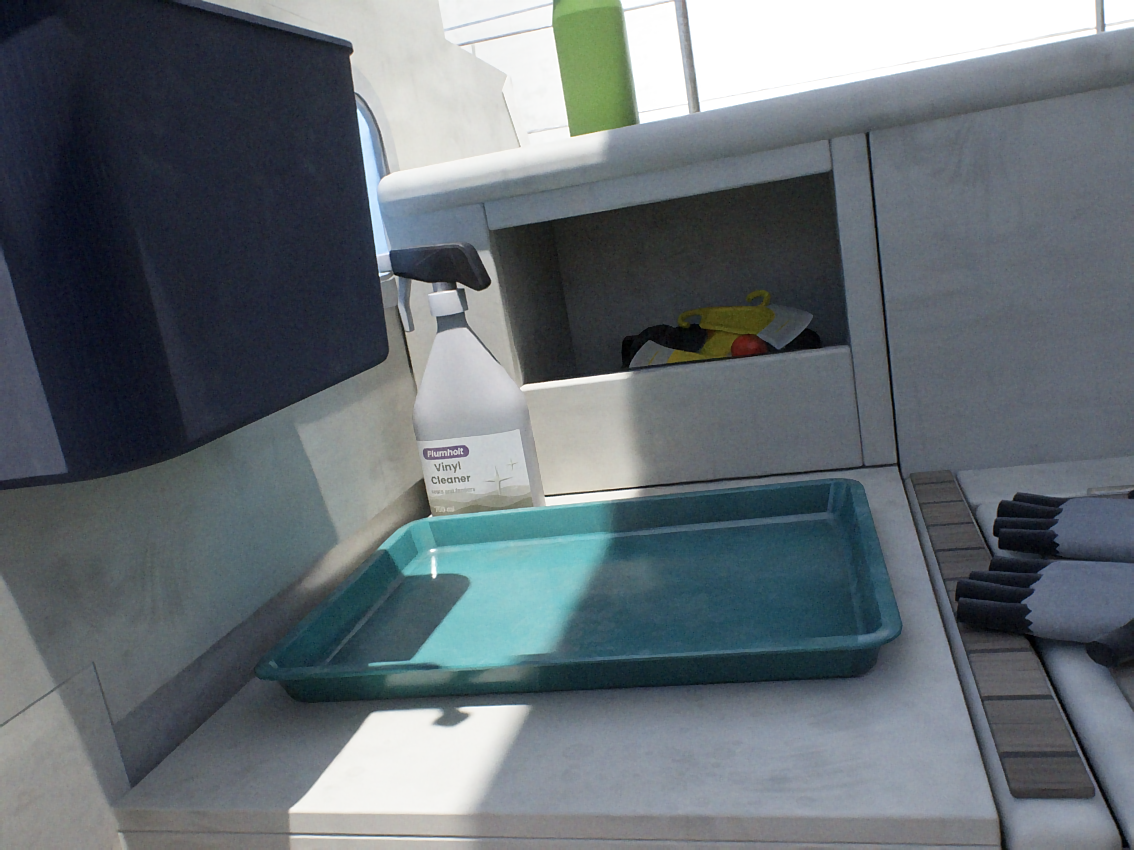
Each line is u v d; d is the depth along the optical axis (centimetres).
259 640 71.0
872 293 83.6
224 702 66.1
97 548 54.1
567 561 77.0
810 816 42.3
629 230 111.3
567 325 114.8
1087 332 80.2
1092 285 79.2
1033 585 56.8
